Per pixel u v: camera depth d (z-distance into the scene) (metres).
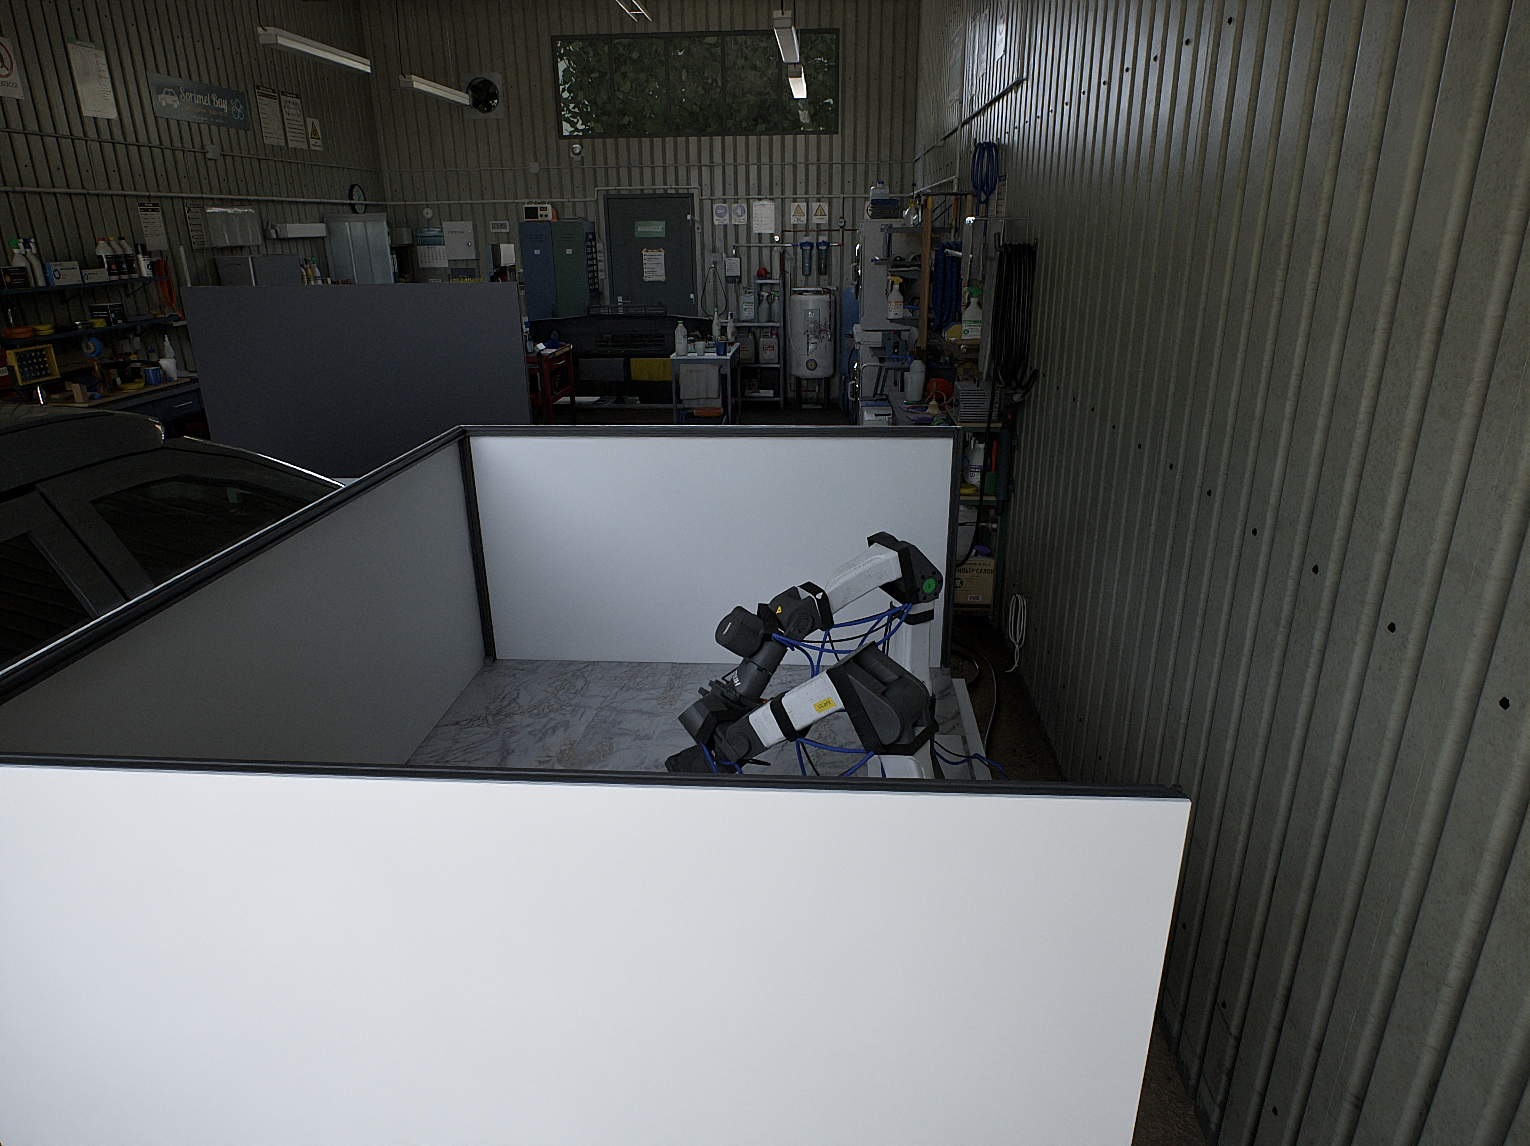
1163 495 2.202
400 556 1.830
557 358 7.365
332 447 4.190
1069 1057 0.808
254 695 1.369
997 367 3.764
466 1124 0.884
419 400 4.094
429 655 1.968
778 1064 0.832
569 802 0.750
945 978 0.787
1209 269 1.959
